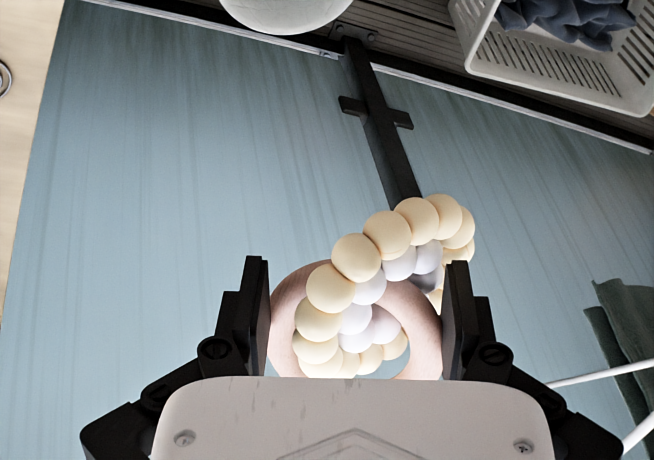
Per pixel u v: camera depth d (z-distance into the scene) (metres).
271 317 0.285
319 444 0.188
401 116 1.366
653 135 1.796
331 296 0.241
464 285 0.253
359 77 1.397
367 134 1.327
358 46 1.485
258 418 0.194
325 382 0.204
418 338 0.271
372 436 0.189
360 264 0.238
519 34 1.520
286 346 0.291
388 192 1.223
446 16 1.501
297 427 0.191
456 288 0.253
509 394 0.198
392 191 1.211
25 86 0.515
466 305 0.245
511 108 1.688
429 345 0.271
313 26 1.178
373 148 1.297
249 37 1.483
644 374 0.868
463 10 1.400
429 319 0.268
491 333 0.246
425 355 0.273
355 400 0.198
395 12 1.482
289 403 0.198
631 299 0.968
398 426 0.190
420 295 0.268
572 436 0.212
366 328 0.269
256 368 0.250
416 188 1.210
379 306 0.280
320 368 0.266
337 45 1.494
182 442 0.192
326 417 0.194
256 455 0.185
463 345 0.237
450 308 0.251
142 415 0.225
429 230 0.248
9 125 0.536
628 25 1.438
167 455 0.187
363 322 0.260
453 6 1.448
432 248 0.262
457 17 1.423
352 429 0.191
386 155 1.249
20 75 0.509
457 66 1.591
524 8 1.435
